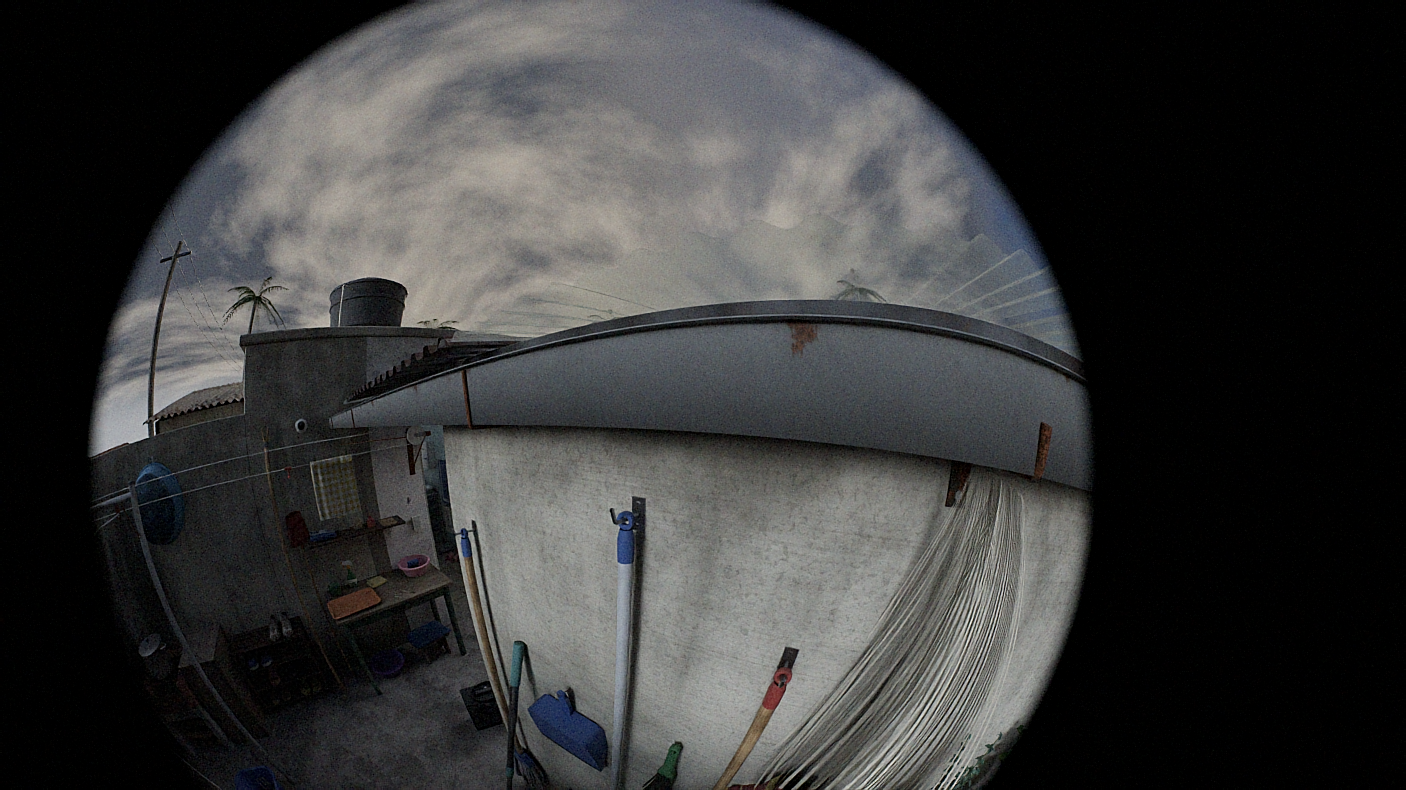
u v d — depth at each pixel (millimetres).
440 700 1750
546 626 668
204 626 793
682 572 433
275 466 1440
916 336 105
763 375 180
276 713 1008
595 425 277
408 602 1893
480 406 381
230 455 1130
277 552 1451
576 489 534
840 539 289
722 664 407
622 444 463
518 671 726
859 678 255
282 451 1477
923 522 216
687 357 209
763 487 345
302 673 1323
